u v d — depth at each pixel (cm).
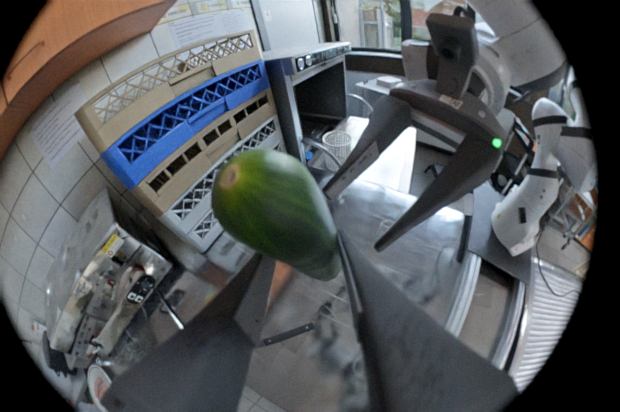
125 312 30.5
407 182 61.8
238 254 47.4
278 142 64.1
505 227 25.1
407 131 84.3
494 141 6.8
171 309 38.9
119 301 29.2
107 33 21.0
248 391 67.1
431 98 10.2
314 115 113.3
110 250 27.4
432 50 10.7
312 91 102.9
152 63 22.4
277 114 61.4
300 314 34.2
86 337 16.7
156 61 22.9
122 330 28.7
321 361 26.1
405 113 12.4
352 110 197.7
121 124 22.3
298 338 30.5
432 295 29.1
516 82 6.2
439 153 174.7
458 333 18.9
